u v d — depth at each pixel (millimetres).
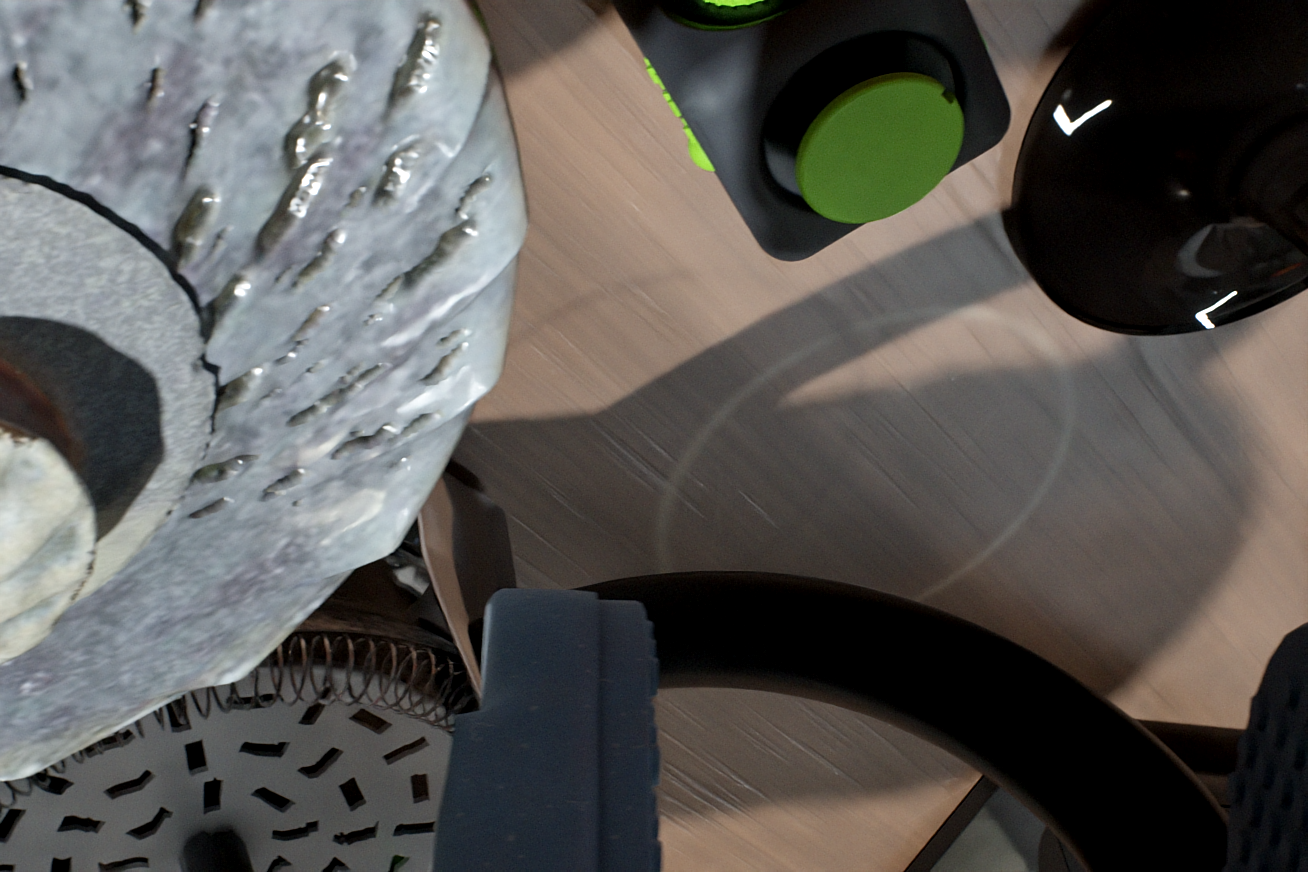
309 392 174
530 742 151
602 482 341
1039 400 363
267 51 155
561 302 313
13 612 154
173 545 178
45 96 148
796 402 344
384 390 180
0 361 152
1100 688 427
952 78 265
